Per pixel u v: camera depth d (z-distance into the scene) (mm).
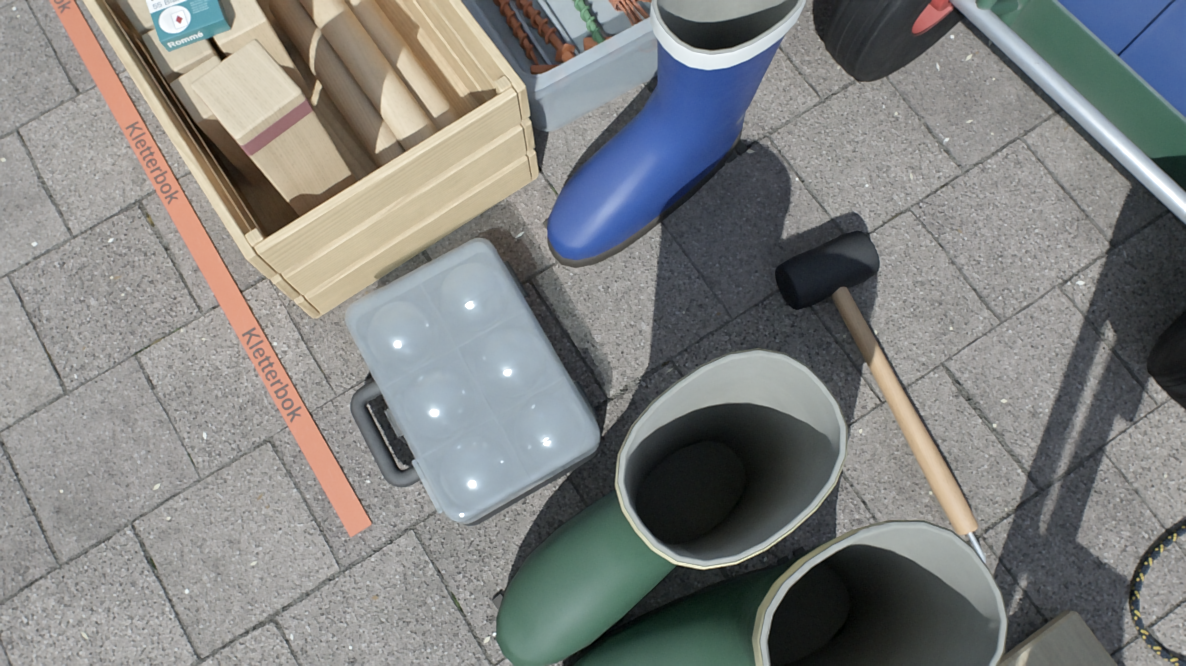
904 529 557
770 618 541
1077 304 976
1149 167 865
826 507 922
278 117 764
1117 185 1012
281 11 1023
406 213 894
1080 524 915
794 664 773
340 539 918
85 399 959
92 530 923
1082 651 852
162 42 866
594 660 828
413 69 998
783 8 790
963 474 929
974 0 915
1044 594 897
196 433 948
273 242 792
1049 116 1036
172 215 1011
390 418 888
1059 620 862
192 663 888
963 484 927
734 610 746
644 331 973
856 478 929
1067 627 857
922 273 987
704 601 810
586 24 1041
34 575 911
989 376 956
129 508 929
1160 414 943
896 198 1011
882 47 899
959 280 984
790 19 730
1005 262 989
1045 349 963
